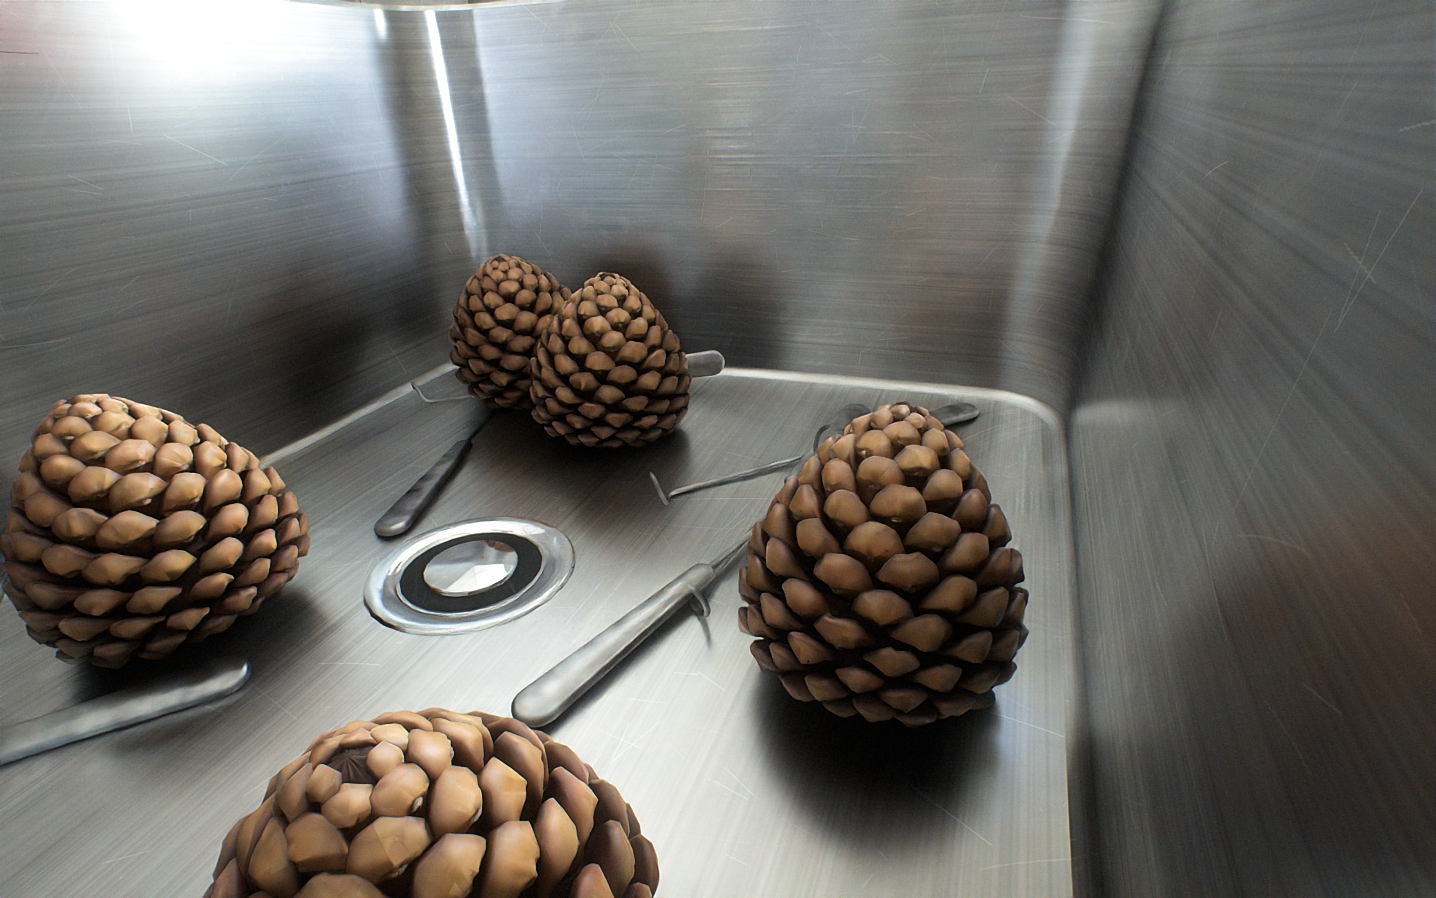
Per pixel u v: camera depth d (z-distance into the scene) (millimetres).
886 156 469
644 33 491
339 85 483
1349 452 110
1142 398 251
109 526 263
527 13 513
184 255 402
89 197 361
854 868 208
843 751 244
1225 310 179
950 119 449
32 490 267
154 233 388
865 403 499
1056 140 433
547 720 256
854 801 227
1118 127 401
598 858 153
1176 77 295
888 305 503
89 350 365
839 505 229
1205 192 218
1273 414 139
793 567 236
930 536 222
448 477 424
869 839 216
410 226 548
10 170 334
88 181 361
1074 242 439
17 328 340
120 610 288
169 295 397
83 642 273
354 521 388
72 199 355
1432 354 95
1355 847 93
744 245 522
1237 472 152
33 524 271
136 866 219
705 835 219
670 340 442
